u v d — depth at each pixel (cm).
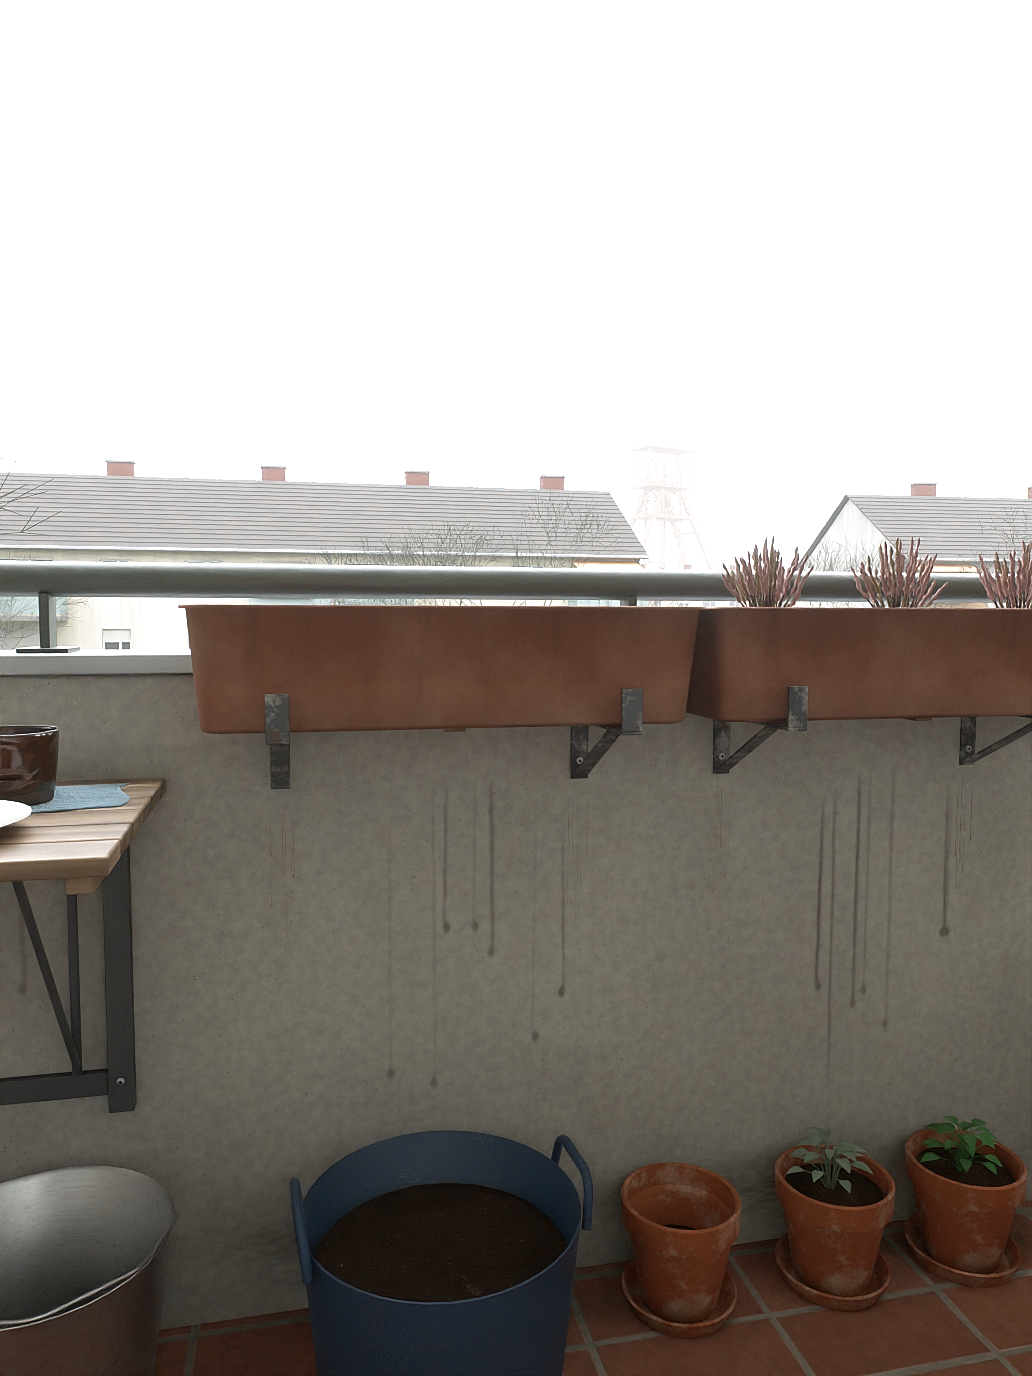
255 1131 127.6
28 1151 121.6
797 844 141.6
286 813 125.3
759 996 142.1
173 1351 123.2
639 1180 136.7
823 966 144.1
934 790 145.9
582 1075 137.0
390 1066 130.9
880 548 128.9
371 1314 99.6
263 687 105.4
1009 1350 123.8
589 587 135.8
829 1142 146.6
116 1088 121.4
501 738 130.8
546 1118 136.3
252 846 124.7
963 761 145.7
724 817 138.8
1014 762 148.6
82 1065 122.2
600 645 113.0
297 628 105.2
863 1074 147.0
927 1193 137.2
